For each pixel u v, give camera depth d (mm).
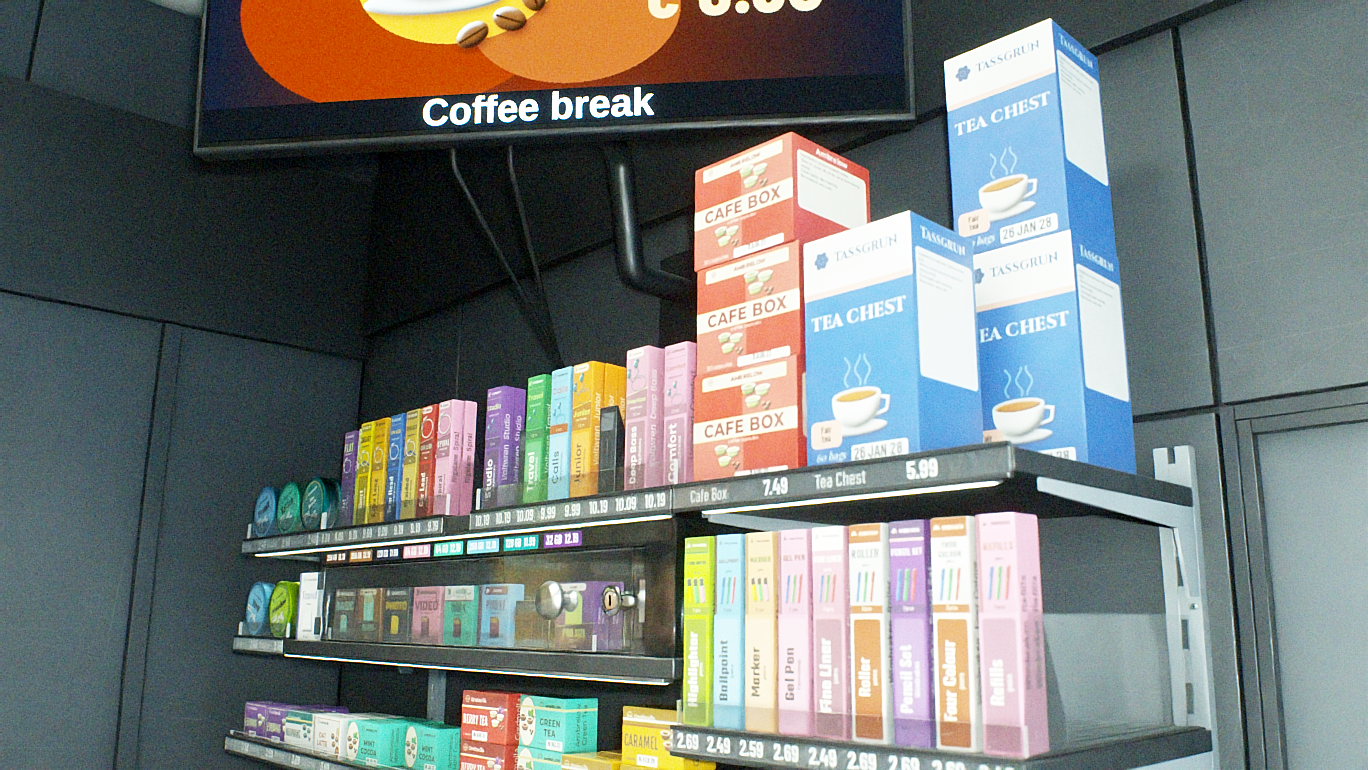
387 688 1755
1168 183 916
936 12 1112
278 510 1471
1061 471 693
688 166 1370
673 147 1399
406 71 1032
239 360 1847
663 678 849
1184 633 838
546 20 1021
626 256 1271
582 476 974
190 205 1808
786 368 819
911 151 1132
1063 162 807
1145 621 870
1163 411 889
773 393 825
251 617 1484
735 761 770
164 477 1712
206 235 1820
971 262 810
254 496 1828
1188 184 903
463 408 1175
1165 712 845
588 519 941
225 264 1836
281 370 1898
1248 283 853
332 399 1958
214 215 1835
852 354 777
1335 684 773
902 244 760
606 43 1012
